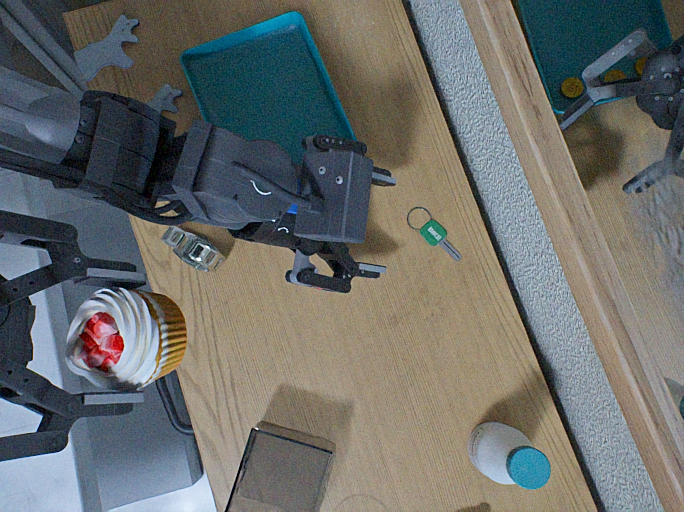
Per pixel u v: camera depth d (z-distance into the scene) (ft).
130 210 1.579
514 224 2.271
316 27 2.521
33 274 1.276
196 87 2.453
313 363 2.338
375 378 2.333
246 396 2.319
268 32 2.492
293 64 2.491
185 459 4.503
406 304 2.372
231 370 2.332
